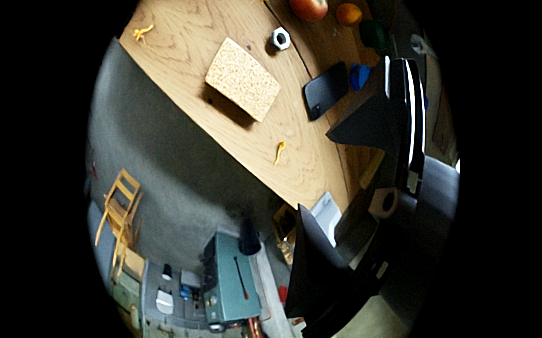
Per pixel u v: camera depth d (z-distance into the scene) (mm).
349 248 1086
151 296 812
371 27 121
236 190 1342
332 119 272
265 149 243
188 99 147
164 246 1280
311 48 175
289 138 252
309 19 117
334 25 154
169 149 839
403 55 113
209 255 1246
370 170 475
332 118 270
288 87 201
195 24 94
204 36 111
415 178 300
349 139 86
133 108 469
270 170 271
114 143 391
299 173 311
